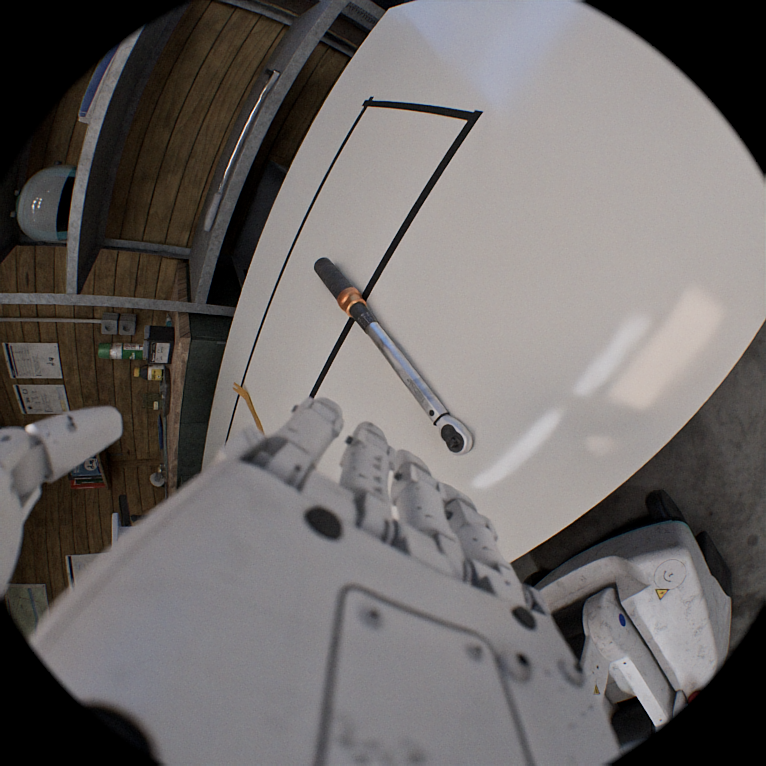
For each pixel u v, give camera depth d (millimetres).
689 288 132
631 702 342
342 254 398
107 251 836
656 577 365
